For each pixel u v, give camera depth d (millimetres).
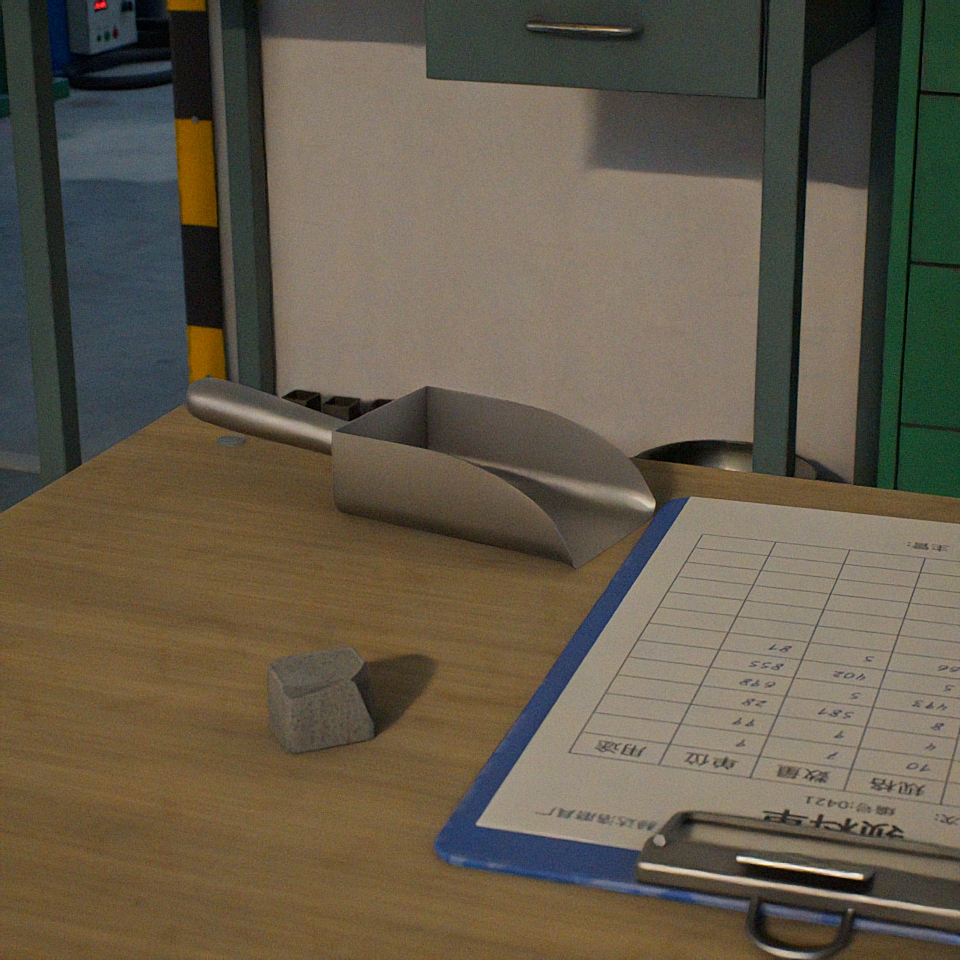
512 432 959
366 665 743
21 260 4337
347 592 861
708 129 2609
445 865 664
